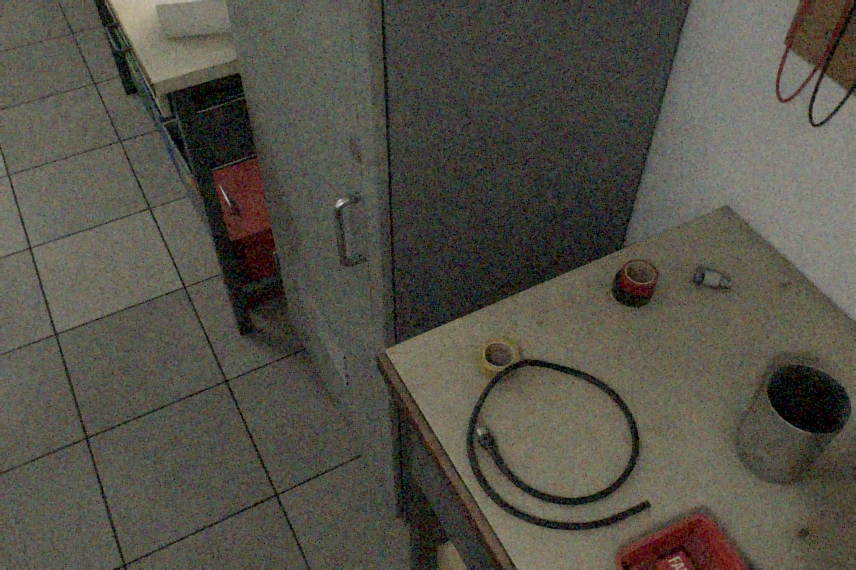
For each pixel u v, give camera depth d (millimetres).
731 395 924
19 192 2418
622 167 1210
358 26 842
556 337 975
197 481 1825
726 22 1008
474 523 830
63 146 2552
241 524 1761
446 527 1024
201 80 1497
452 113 960
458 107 958
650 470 863
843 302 1002
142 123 2627
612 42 1009
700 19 1046
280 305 2150
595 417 904
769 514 833
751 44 985
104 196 2409
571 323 988
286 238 1673
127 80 2686
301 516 1775
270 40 1195
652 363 952
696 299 1014
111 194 2415
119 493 1805
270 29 1172
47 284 2190
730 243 1076
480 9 872
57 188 2430
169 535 1744
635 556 787
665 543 800
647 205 1297
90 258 2251
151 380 1997
